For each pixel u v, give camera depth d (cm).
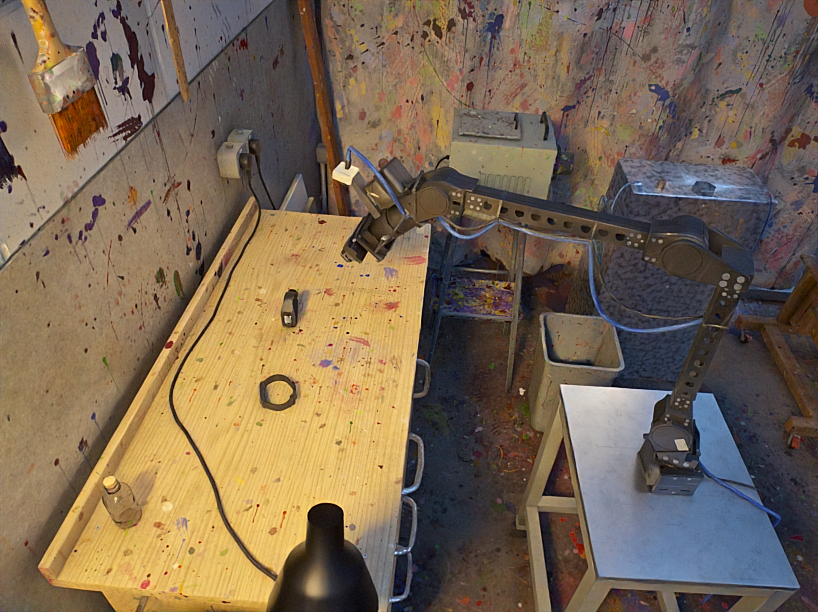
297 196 201.5
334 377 111.1
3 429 73.5
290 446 99.0
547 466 154.4
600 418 131.0
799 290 236.5
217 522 88.2
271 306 125.3
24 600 80.7
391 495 93.1
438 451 204.7
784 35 449.6
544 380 194.5
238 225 141.4
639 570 105.3
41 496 82.2
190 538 86.1
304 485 93.6
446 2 187.1
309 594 61.8
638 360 229.0
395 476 95.7
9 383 73.8
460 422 214.7
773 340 240.3
